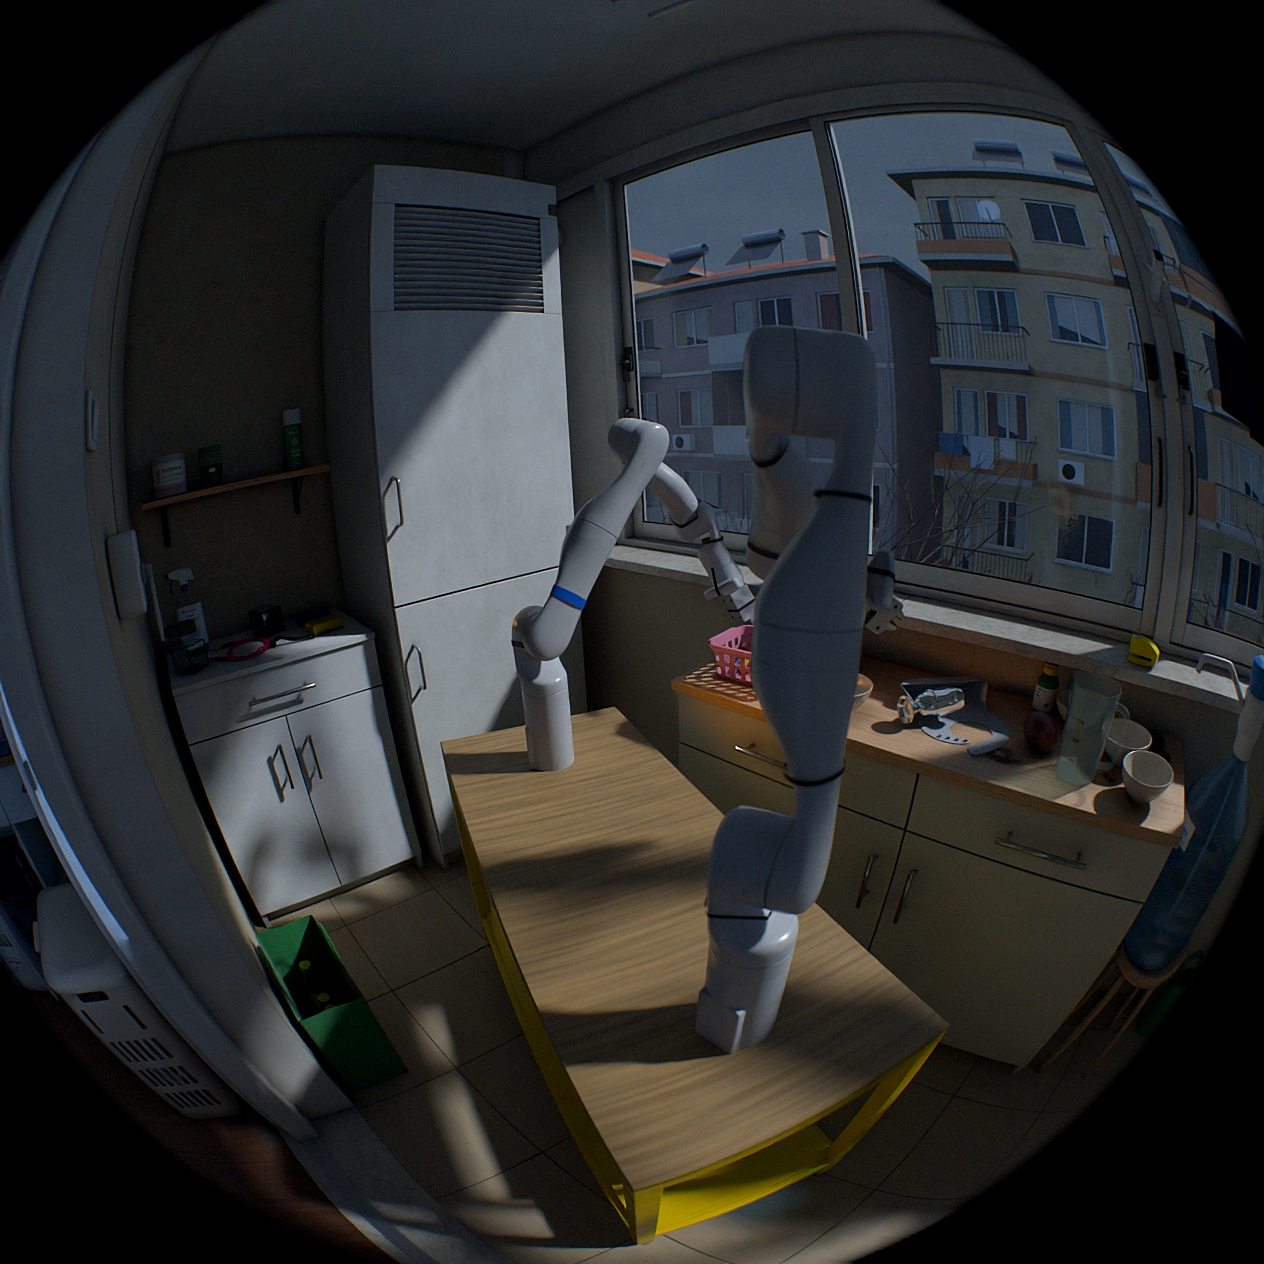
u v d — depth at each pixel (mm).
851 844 1090
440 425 1591
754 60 1138
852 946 703
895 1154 693
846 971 660
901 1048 506
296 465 1652
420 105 1404
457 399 1607
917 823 967
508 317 1651
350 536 1772
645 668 2040
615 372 1913
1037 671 1069
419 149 1691
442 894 1775
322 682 1569
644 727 2115
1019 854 803
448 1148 858
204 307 1389
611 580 2065
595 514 1154
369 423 1486
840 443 450
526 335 1706
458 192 1431
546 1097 1039
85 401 516
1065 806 720
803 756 459
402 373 1481
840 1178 677
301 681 1525
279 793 1515
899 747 989
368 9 690
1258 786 482
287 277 1552
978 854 876
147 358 1303
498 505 1767
